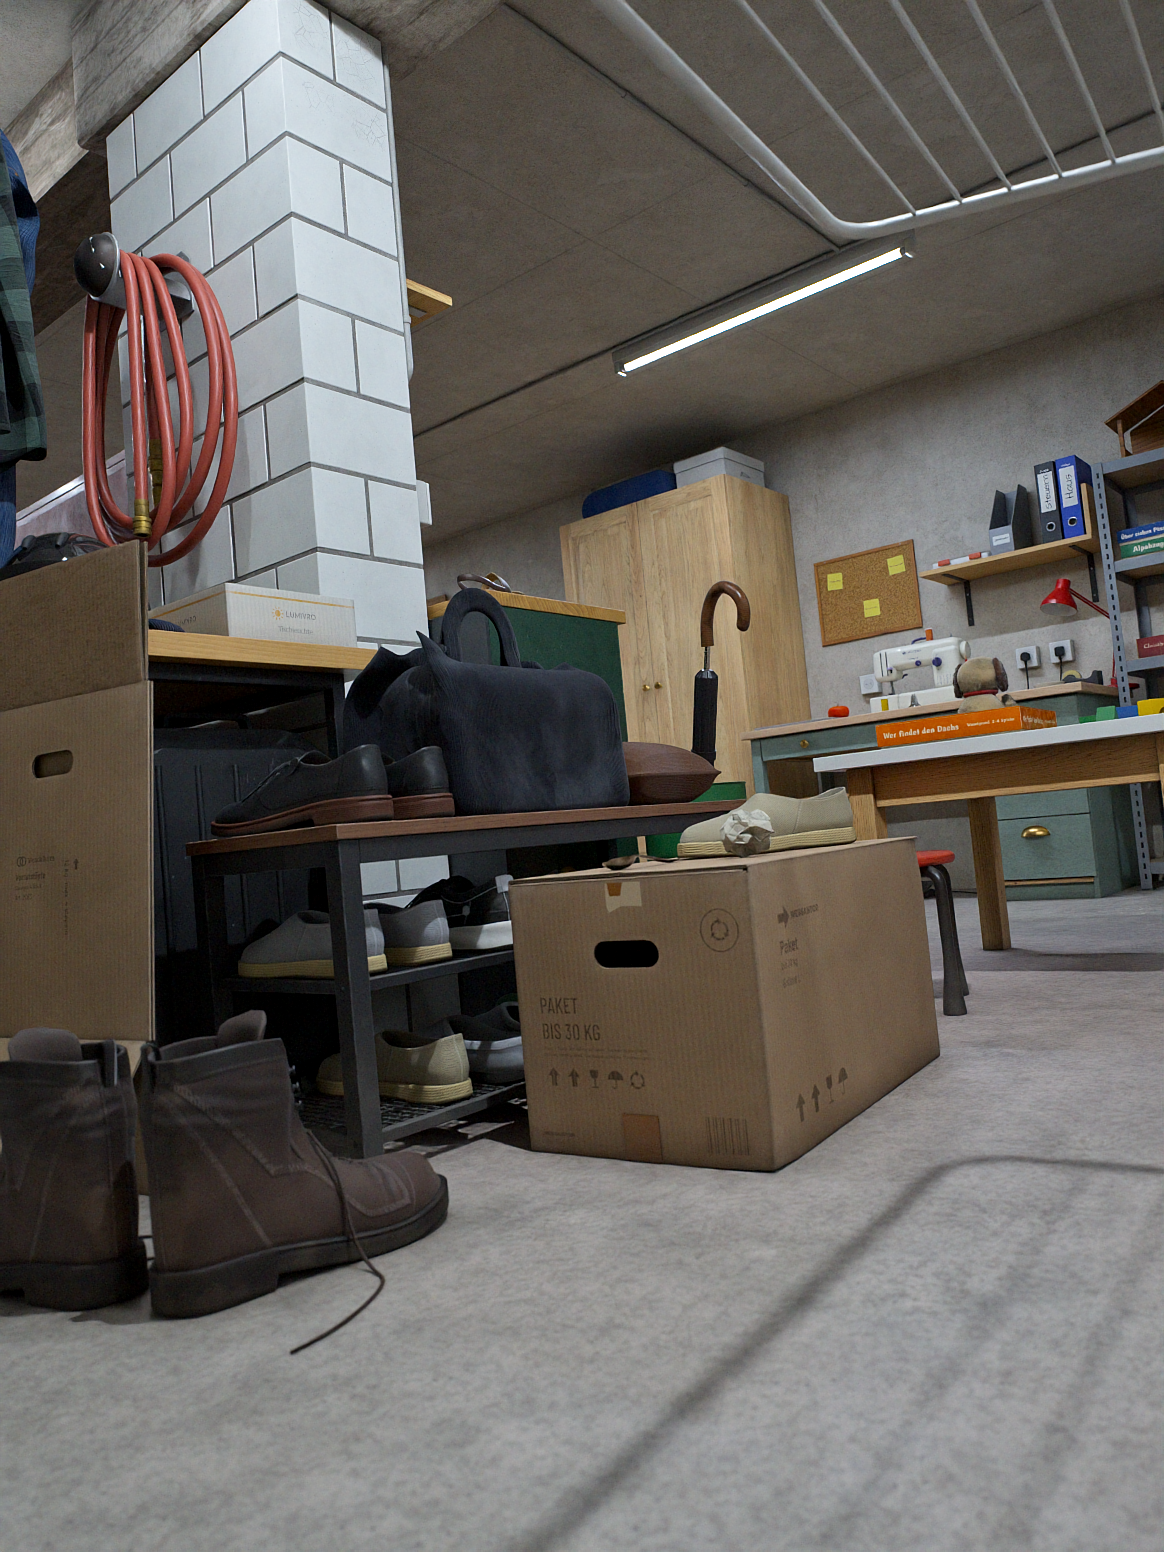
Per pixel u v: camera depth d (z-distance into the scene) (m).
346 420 2.049
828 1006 1.361
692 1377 0.772
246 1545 0.621
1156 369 4.403
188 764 1.631
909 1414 0.696
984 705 2.607
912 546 5.051
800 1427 0.694
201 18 2.129
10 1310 1.003
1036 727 2.302
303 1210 1.029
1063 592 4.322
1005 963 2.583
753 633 5.067
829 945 1.382
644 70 2.826
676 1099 1.265
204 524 2.069
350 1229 1.043
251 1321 0.935
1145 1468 0.615
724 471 5.138
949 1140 1.264
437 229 3.476
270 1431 0.748
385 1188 1.089
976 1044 1.751
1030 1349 0.764
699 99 0.882
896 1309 0.847
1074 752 2.083
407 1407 0.765
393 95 2.833
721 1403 0.733
